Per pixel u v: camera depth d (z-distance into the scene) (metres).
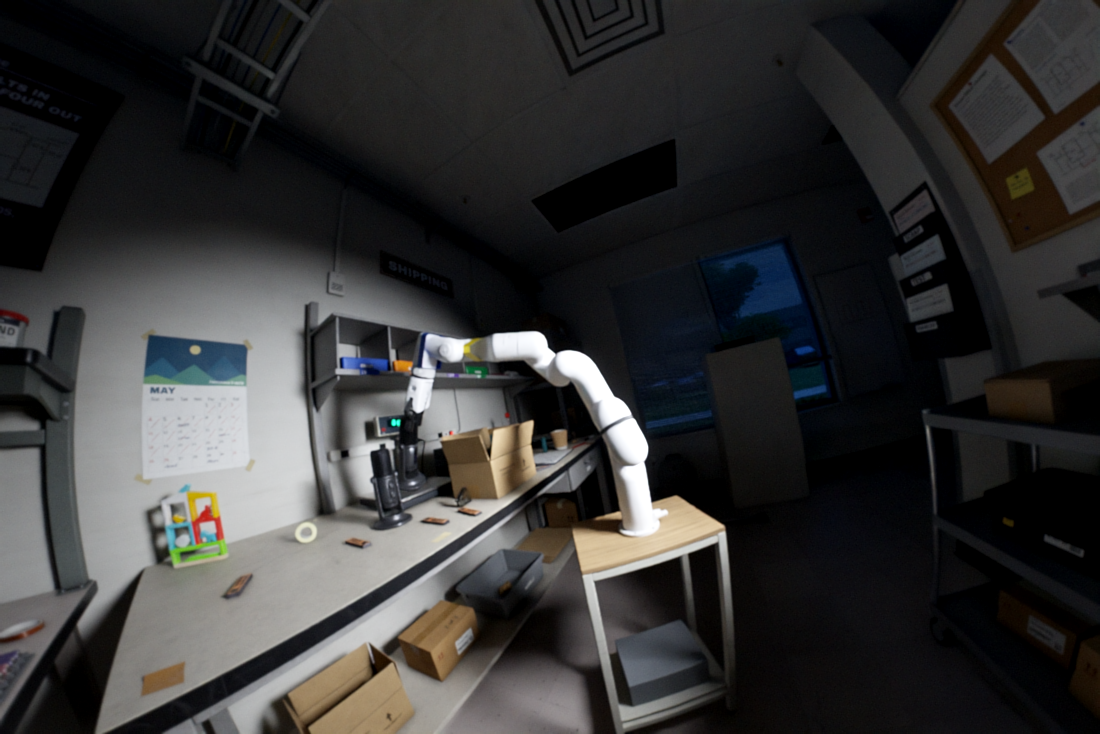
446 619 0.875
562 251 2.732
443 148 1.289
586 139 1.425
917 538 0.816
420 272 1.604
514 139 1.344
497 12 0.692
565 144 1.443
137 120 0.338
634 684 0.577
